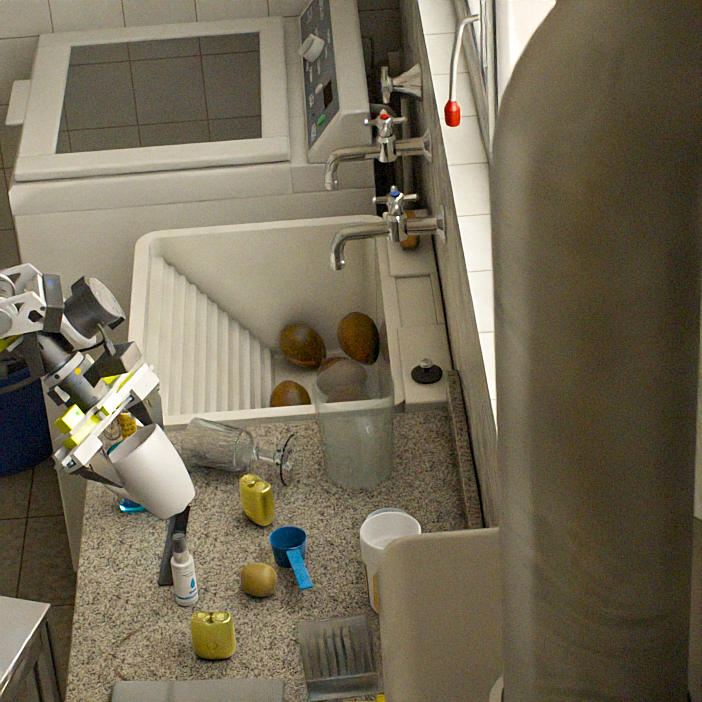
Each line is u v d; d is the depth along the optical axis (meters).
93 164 3.763
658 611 0.799
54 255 3.840
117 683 2.684
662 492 0.768
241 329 3.773
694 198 0.712
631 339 0.725
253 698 2.647
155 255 3.692
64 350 2.606
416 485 3.014
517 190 0.709
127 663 2.733
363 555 2.738
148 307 3.543
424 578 0.992
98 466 2.602
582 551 0.776
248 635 2.764
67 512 4.160
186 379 3.472
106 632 2.787
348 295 3.757
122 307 3.907
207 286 3.735
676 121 0.679
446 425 3.134
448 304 3.310
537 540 0.783
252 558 2.898
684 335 0.737
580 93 0.682
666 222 0.705
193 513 2.992
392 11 4.360
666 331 0.730
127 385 2.657
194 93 4.244
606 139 0.683
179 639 2.766
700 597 0.968
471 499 2.864
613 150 0.685
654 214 0.700
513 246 0.723
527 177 0.702
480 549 1.007
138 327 3.436
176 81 4.225
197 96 4.247
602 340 0.724
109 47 4.211
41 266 3.851
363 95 3.759
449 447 3.087
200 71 4.206
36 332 2.582
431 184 3.550
